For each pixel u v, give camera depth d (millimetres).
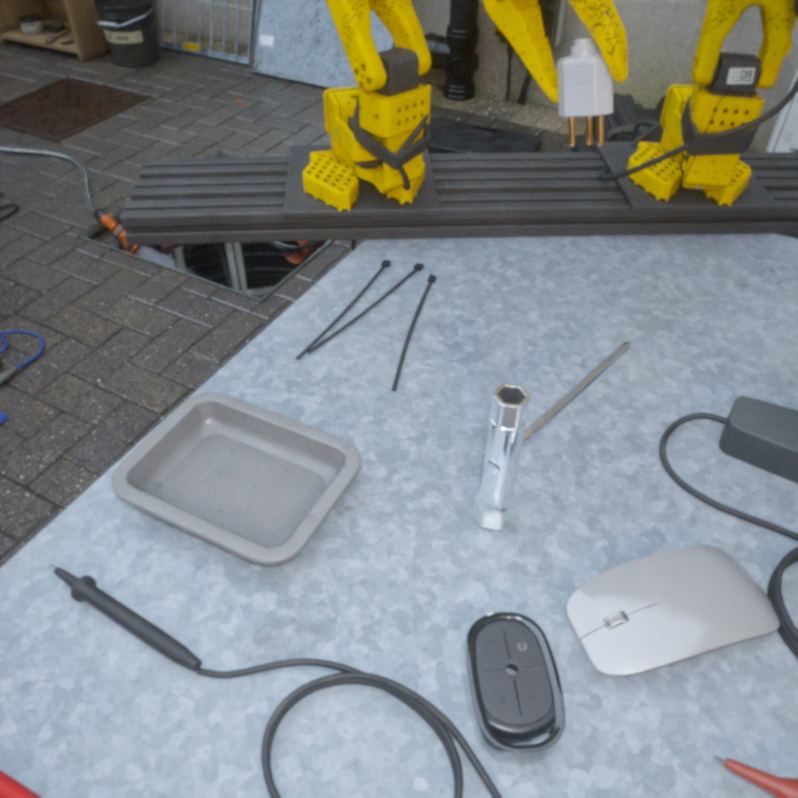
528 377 539
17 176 2501
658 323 589
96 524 438
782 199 689
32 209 2339
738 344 571
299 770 337
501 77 3004
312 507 443
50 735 346
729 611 377
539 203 668
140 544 428
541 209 664
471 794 330
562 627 392
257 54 3198
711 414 493
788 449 455
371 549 427
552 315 595
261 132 2769
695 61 576
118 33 3171
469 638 370
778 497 458
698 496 454
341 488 432
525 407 378
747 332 582
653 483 466
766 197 672
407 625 392
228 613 396
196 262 2853
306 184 657
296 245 2808
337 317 587
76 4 3200
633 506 452
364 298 609
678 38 2596
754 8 2429
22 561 418
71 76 3209
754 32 2469
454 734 338
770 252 671
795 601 404
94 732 348
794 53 2450
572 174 712
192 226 661
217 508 443
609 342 570
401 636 387
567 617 396
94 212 2258
